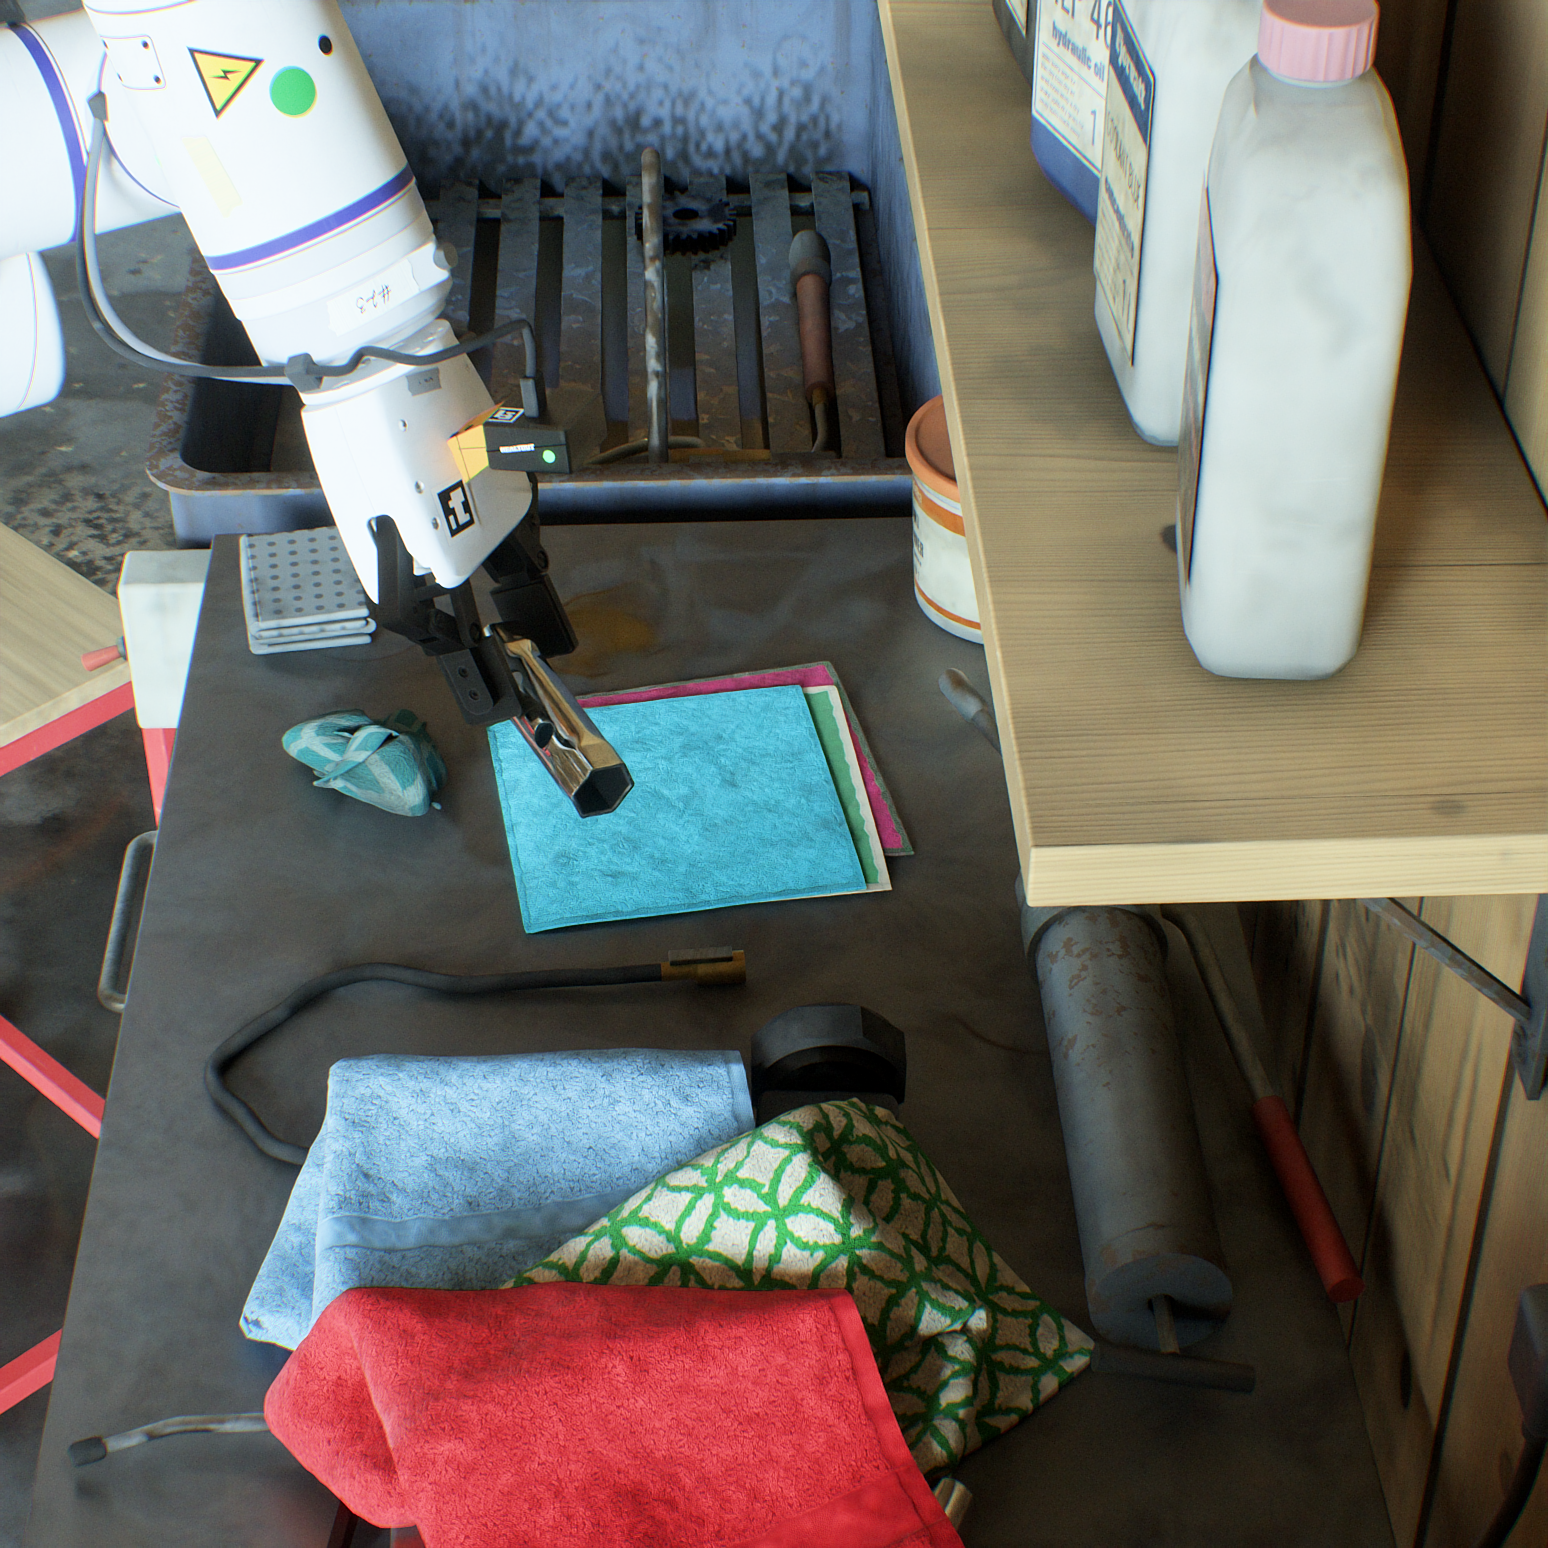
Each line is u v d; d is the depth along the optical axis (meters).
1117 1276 1.326
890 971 1.559
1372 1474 1.301
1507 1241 1.210
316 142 1.315
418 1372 1.244
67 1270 2.600
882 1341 1.288
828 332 2.360
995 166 1.341
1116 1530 1.278
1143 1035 1.427
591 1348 1.243
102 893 2.997
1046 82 1.289
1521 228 1.153
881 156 2.467
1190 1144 1.383
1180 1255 1.319
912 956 1.568
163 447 1.965
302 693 1.752
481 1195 1.386
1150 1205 1.341
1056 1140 1.461
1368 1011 1.442
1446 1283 1.303
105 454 3.643
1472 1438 1.272
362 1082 1.418
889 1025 1.436
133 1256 1.405
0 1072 2.795
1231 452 0.975
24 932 2.951
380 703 1.744
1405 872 0.975
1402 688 1.032
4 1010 2.862
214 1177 1.445
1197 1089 1.489
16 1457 2.441
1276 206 0.934
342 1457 1.257
